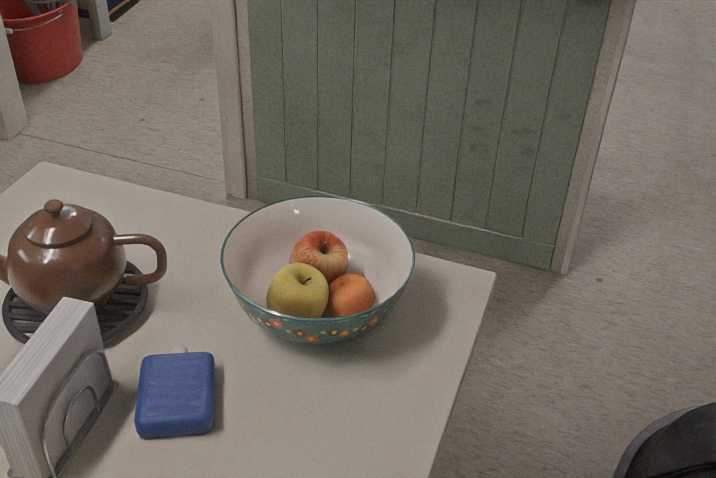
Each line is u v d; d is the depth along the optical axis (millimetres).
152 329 1035
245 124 2360
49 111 2897
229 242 1032
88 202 1241
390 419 933
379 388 969
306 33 2113
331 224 1116
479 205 2240
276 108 2284
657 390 1956
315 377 979
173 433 898
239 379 974
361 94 2163
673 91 3133
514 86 2000
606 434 1850
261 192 2482
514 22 1906
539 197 2160
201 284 1103
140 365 987
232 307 1070
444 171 2215
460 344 1028
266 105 2290
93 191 1263
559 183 2115
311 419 930
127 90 3030
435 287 1111
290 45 2150
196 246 1166
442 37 1990
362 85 2146
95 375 918
